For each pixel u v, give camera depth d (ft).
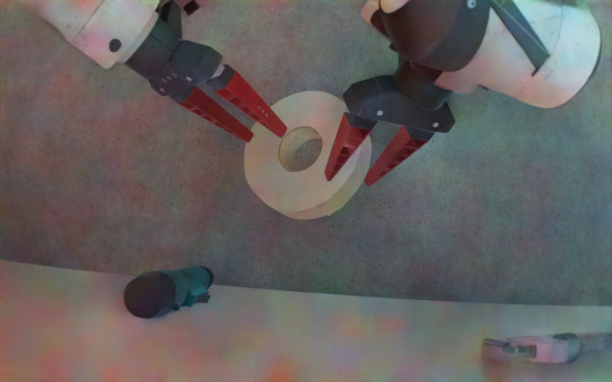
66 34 1.787
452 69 1.385
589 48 1.370
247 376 1.509
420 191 3.413
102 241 3.422
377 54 3.436
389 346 1.944
